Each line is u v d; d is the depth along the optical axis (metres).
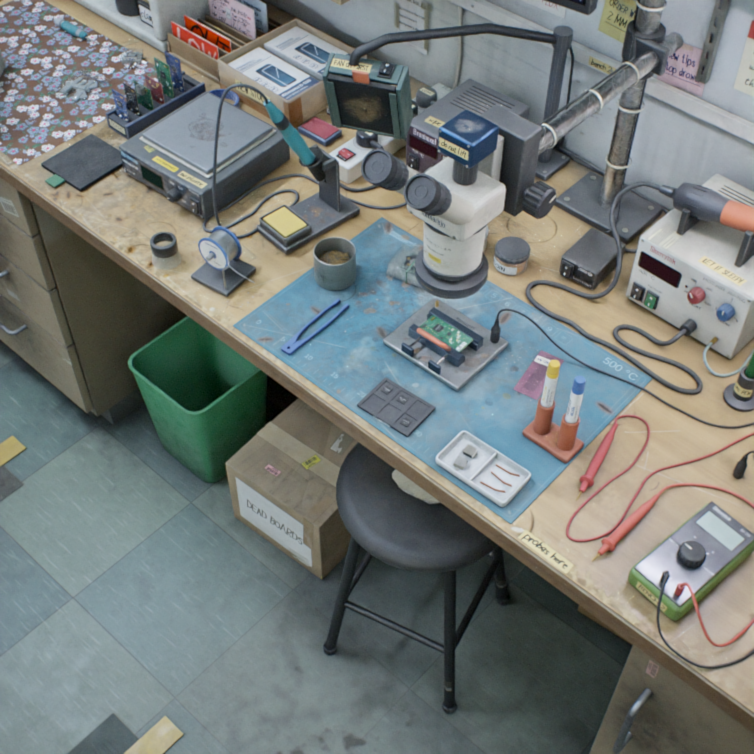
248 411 2.204
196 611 2.083
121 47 1.999
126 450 2.337
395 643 2.041
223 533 2.200
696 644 1.214
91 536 2.193
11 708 1.952
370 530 1.654
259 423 2.273
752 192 1.542
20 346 2.341
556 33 1.590
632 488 1.354
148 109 1.840
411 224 1.681
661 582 1.226
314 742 1.914
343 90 1.554
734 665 1.197
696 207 1.445
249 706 1.957
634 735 1.406
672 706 1.296
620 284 1.595
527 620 2.074
